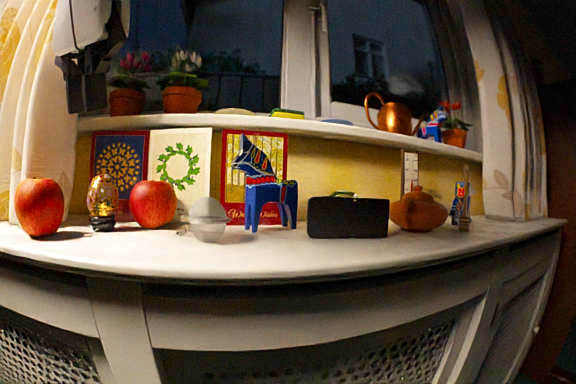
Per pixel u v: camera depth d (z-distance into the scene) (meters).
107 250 0.167
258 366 0.215
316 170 0.444
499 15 0.345
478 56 0.386
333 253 0.207
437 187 0.511
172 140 0.326
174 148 0.327
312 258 0.191
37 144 0.188
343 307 0.197
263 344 0.183
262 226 0.350
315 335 0.193
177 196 0.330
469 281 0.236
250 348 0.181
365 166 0.465
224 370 0.207
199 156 0.330
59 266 0.136
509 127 0.357
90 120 0.321
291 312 0.187
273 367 0.218
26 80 0.172
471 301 0.266
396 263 0.187
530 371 0.375
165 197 0.277
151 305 0.163
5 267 0.126
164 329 0.166
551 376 0.265
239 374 0.357
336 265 0.176
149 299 0.163
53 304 0.141
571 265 0.345
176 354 0.185
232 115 0.376
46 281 0.139
